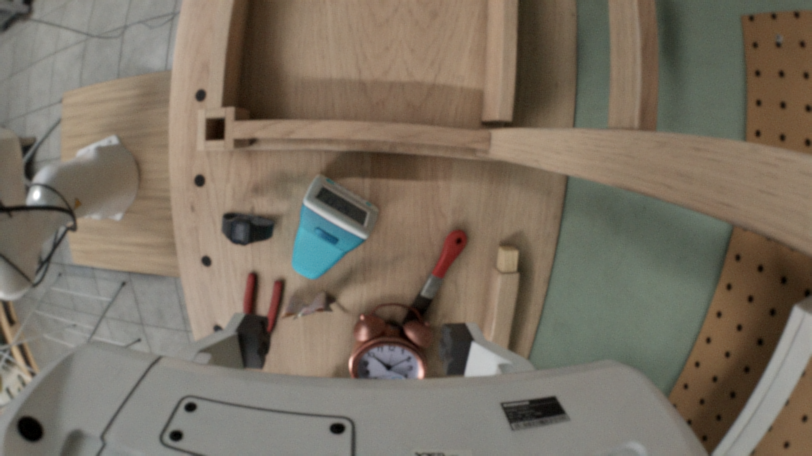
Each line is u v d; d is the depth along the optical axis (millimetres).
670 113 258
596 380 87
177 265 597
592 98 395
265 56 347
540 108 429
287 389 77
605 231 383
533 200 468
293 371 505
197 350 94
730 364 162
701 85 208
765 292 139
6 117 820
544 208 474
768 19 96
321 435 64
